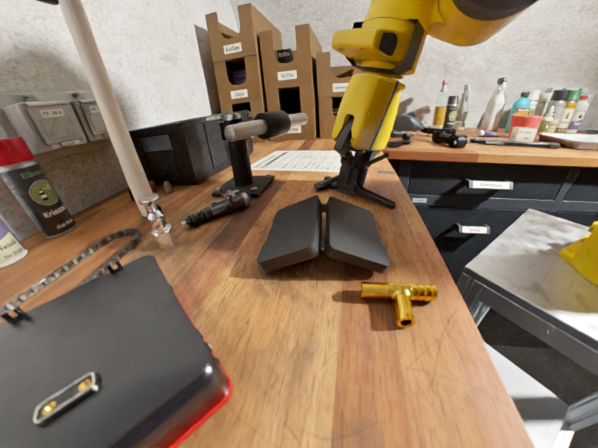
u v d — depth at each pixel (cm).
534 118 70.2
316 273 21.2
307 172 48.7
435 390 11.1
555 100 80.5
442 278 18.7
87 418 7.5
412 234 25.3
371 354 13.6
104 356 9.9
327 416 10.7
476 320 67.4
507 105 105.3
